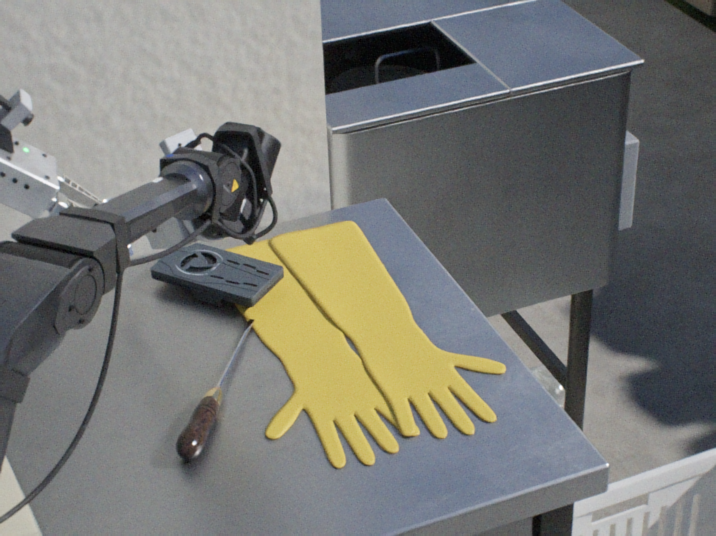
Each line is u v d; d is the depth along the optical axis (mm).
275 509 1370
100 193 1740
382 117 2085
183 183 1275
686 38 4372
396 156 2134
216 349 1596
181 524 1357
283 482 1403
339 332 1612
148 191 1243
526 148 2224
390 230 1802
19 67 1615
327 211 1848
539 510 1402
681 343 3034
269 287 1666
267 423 1482
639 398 2880
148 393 1532
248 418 1490
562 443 1439
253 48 1720
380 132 2100
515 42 2295
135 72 1675
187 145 1425
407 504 1370
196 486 1402
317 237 1787
